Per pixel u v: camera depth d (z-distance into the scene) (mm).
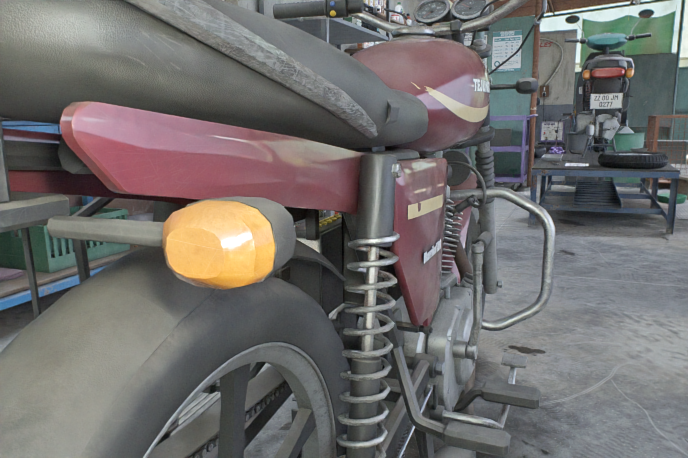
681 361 1789
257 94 358
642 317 2181
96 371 348
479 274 967
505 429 1422
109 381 348
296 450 696
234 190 358
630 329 2063
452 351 999
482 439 677
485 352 1886
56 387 336
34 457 312
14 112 354
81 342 360
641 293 2470
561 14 9514
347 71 457
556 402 1551
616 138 5874
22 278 2233
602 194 4590
